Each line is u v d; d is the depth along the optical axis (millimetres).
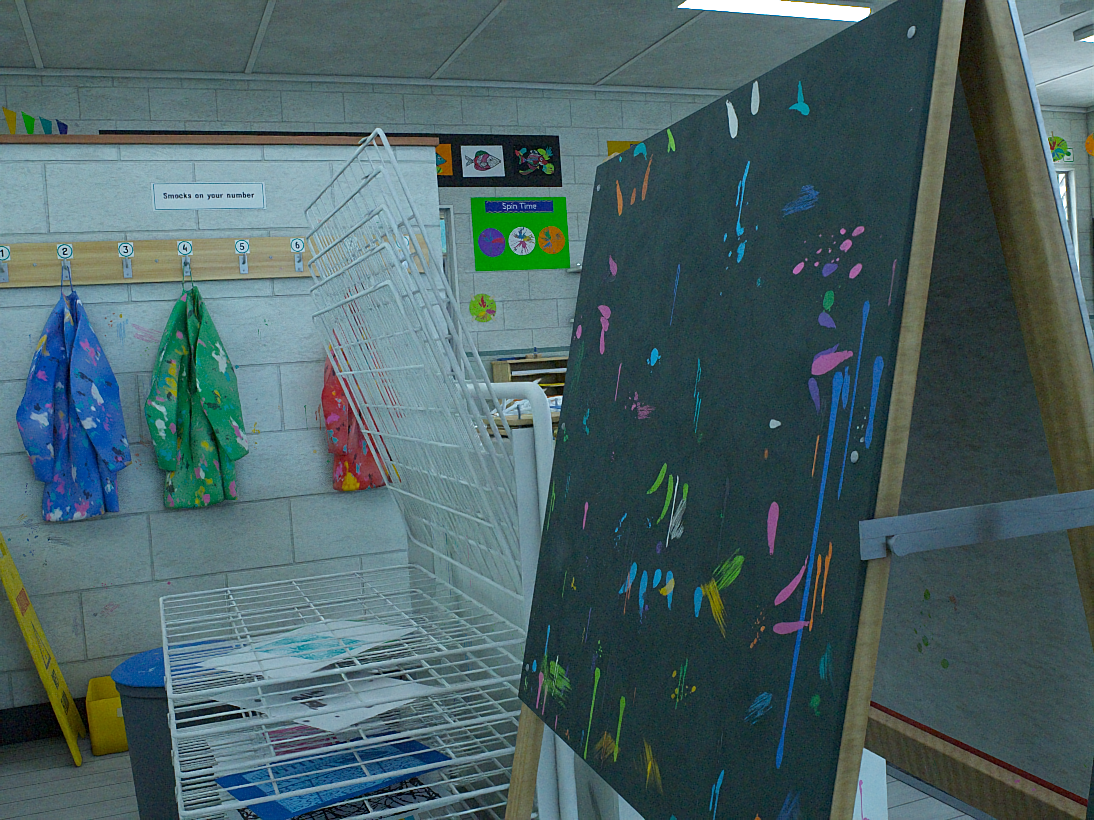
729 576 787
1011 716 891
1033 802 909
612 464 1038
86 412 2726
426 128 6878
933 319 832
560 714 1068
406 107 6827
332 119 6654
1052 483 763
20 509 2818
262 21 5508
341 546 3139
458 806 2235
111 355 2896
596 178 1213
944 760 1023
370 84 6738
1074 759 830
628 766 900
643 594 923
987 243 751
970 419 827
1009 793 939
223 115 6410
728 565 790
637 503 967
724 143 906
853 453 659
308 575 3105
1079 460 708
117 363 2902
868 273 675
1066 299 686
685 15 5914
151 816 2075
